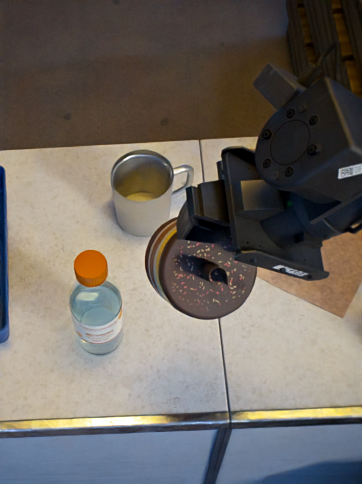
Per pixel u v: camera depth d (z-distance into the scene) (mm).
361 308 926
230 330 921
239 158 601
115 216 1010
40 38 2417
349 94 509
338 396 874
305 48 2024
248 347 909
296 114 509
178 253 635
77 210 1018
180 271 637
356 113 500
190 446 989
